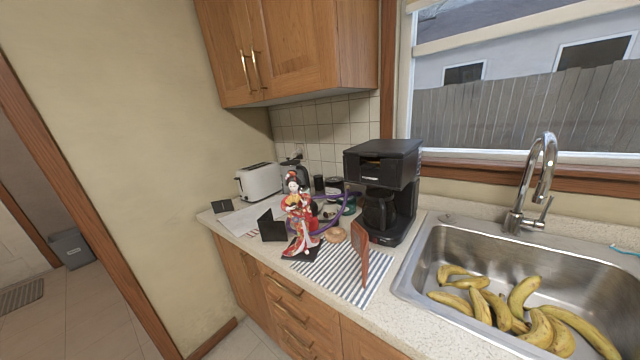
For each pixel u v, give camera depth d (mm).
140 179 874
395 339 417
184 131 977
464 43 685
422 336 410
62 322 1550
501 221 729
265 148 1365
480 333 401
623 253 552
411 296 494
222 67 966
